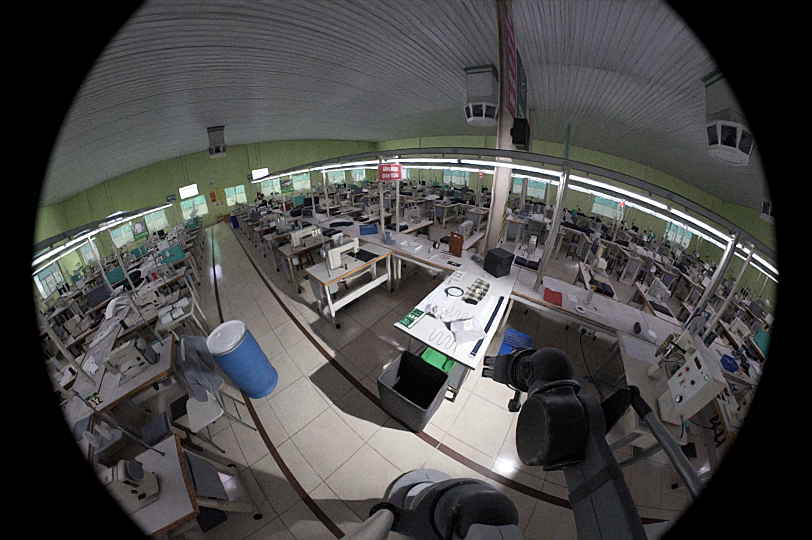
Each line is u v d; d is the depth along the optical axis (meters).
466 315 1.583
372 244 3.112
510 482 0.854
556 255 4.431
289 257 2.772
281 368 1.815
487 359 0.475
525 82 2.075
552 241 1.666
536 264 2.452
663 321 1.164
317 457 1.069
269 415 1.308
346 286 3.241
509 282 2.124
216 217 9.010
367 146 16.868
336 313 2.730
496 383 1.732
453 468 1.040
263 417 1.273
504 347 2.152
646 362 0.824
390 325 2.555
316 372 1.842
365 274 3.739
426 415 1.120
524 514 0.589
